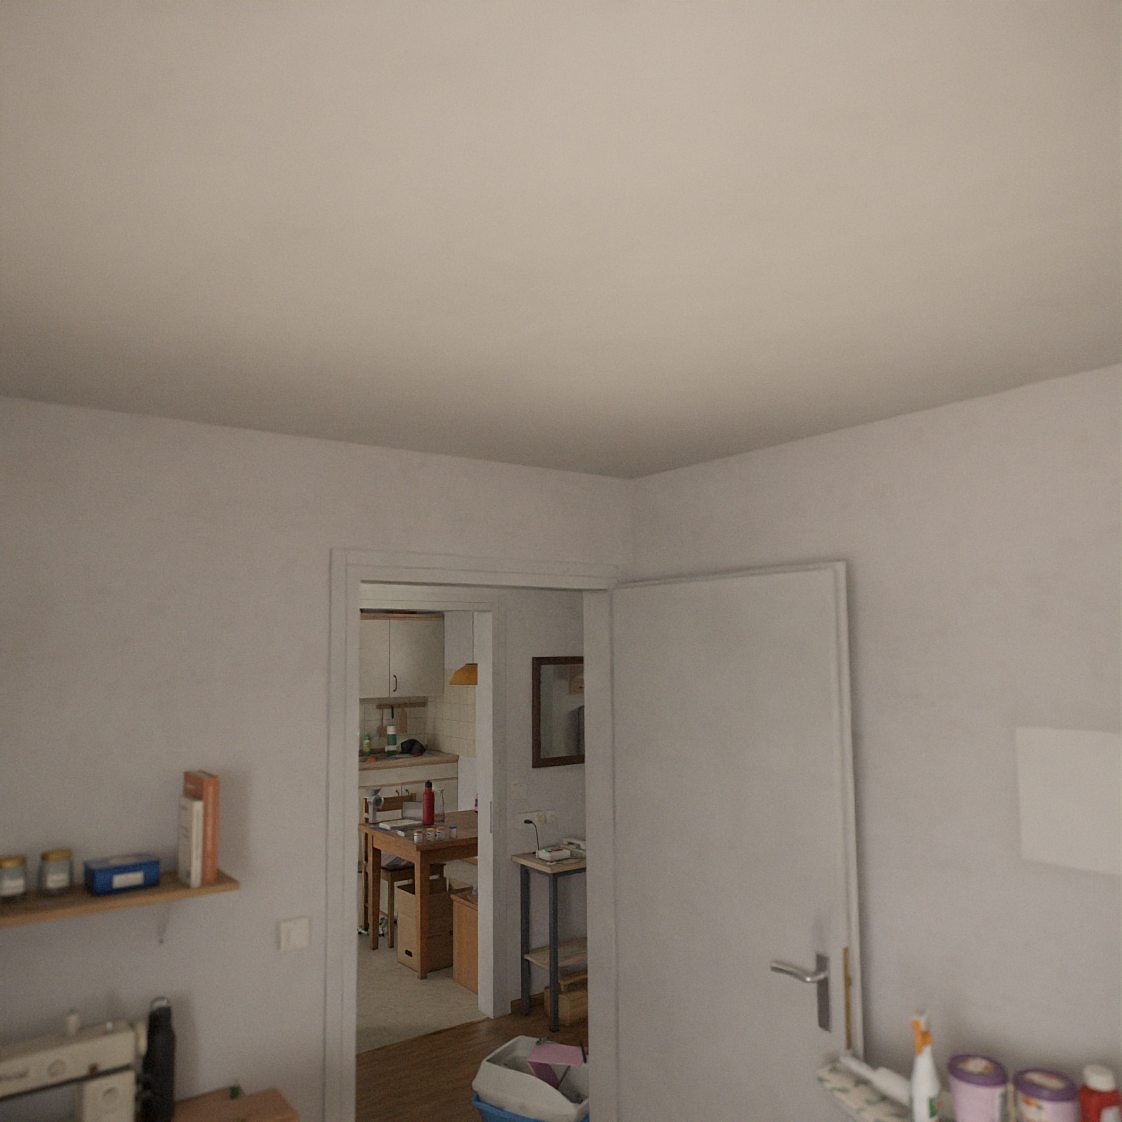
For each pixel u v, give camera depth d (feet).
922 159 3.639
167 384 6.600
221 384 6.613
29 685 6.838
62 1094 6.759
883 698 7.714
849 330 5.605
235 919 7.575
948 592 7.279
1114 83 3.157
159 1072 6.716
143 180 3.744
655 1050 9.068
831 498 8.237
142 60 2.985
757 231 4.257
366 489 8.565
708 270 4.692
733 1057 8.192
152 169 3.660
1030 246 4.445
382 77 3.086
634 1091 9.308
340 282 4.801
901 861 7.510
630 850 9.523
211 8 2.747
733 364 6.258
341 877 8.092
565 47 2.941
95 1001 6.931
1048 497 6.677
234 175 3.712
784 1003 7.732
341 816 8.136
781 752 7.875
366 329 5.508
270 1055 7.655
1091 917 6.313
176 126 3.362
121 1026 6.395
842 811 7.406
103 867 6.599
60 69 3.027
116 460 7.313
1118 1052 6.139
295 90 3.153
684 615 8.980
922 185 3.845
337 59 2.990
